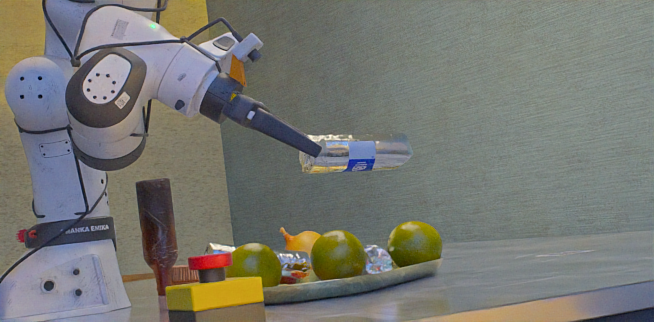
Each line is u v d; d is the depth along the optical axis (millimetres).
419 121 3356
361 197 3688
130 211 4442
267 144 4261
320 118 3884
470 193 3164
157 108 4526
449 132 3228
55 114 1756
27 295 1762
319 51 3851
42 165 1805
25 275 1766
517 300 1167
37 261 1780
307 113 3963
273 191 4250
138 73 1539
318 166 1553
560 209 2838
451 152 3227
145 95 1575
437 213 3314
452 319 1111
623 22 2594
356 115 3672
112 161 1618
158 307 1743
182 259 4514
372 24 3540
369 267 1672
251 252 1599
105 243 1828
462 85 3154
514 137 2973
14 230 4250
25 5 4342
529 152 2925
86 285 1789
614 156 2655
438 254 1724
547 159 2865
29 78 1739
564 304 1169
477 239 3153
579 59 2732
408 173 3432
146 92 1572
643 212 2589
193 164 4568
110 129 1534
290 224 4150
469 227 3182
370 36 3556
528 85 2906
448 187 3255
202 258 1098
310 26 3892
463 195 3194
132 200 4450
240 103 1520
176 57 1559
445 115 3238
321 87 3860
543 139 2873
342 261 1606
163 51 1564
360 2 3592
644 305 1213
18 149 4283
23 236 1844
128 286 2656
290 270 1688
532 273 1530
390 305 1287
